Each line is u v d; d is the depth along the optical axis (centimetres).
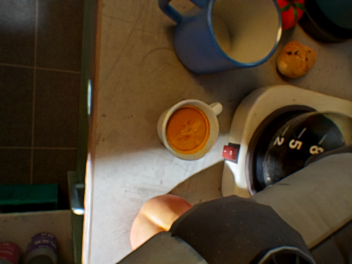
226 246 5.7
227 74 37.6
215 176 38.3
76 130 117.0
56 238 74.3
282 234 6.1
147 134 34.2
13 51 106.2
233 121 37.1
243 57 32.7
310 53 38.1
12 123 108.2
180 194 36.6
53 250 65.6
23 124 109.6
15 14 105.4
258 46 31.1
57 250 74.7
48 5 109.1
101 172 32.6
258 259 5.4
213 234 6.0
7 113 107.3
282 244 5.8
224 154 36.3
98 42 31.2
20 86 108.1
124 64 32.5
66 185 117.4
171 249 5.8
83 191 75.4
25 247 71.7
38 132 111.8
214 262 5.6
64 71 113.4
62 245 75.0
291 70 38.7
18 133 109.2
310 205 7.0
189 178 36.9
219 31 35.9
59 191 116.6
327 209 7.0
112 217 33.5
